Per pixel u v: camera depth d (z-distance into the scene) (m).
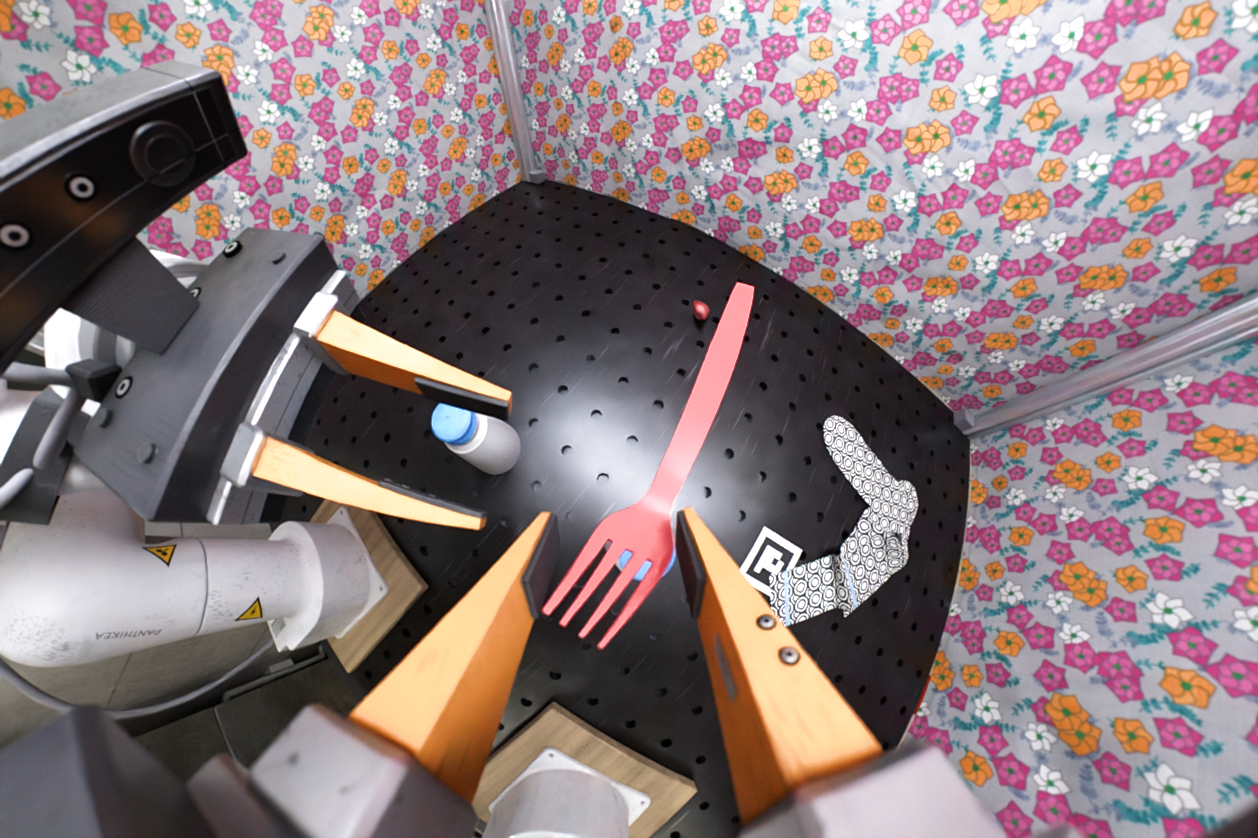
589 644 0.212
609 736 0.149
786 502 0.257
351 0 0.116
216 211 0.150
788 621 0.192
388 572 0.221
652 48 0.234
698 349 0.351
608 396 0.328
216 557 0.080
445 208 0.489
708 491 0.281
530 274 0.426
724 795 0.097
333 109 0.205
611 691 0.177
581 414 0.319
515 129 0.470
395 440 0.310
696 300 0.388
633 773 0.118
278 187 0.208
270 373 0.057
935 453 0.249
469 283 0.427
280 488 0.053
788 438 0.291
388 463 0.296
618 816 0.078
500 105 0.412
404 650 0.188
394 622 0.196
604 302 0.391
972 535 0.171
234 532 0.234
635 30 0.220
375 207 0.366
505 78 0.356
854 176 0.217
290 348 0.063
